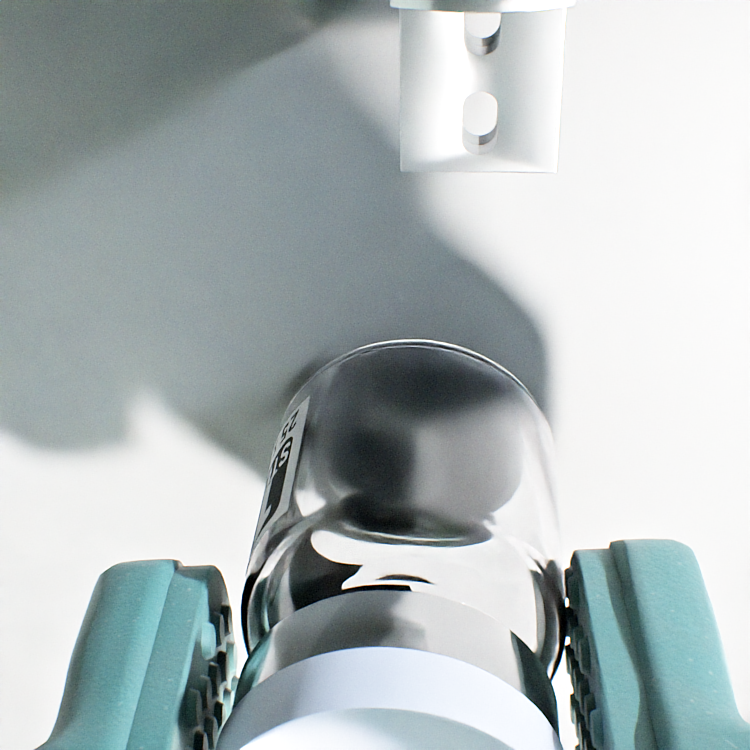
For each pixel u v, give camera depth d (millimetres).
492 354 140
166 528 155
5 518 156
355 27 123
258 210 134
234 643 130
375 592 108
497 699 101
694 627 111
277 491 127
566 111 126
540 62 107
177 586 121
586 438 145
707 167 128
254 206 133
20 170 133
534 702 106
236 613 161
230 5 123
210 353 143
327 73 126
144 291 139
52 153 132
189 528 155
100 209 135
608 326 138
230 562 157
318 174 131
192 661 113
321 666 102
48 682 169
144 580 121
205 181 132
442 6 93
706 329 137
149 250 137
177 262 137
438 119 110
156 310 140
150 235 136
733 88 124
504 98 108
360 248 135
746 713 163
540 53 106
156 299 140
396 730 99
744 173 128
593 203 131
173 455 150
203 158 131
